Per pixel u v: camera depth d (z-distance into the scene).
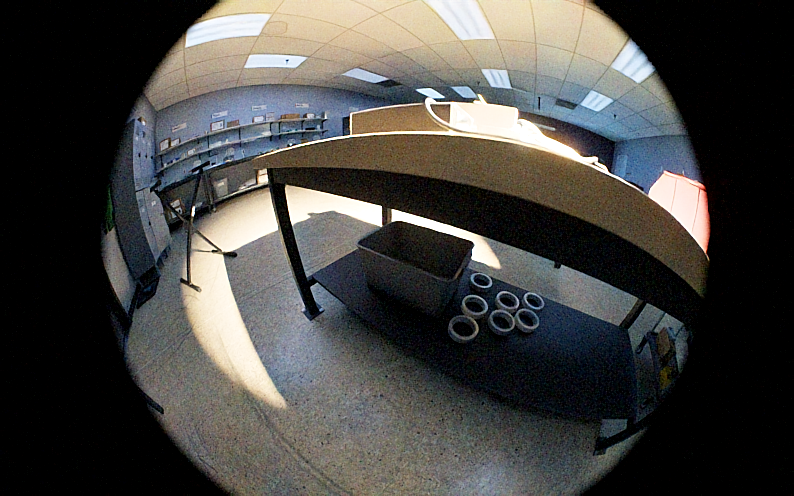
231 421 0.248
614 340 0.377
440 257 0.807
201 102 1.330
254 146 3.047
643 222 0.050
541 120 4.406
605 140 3.062
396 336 0.549
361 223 1.853
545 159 0.089
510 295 0.682
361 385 0.561
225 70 1.071
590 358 0.364
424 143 0.136
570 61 0.991
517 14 0.618
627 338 0.345
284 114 3.147
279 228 0.601
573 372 0.347
